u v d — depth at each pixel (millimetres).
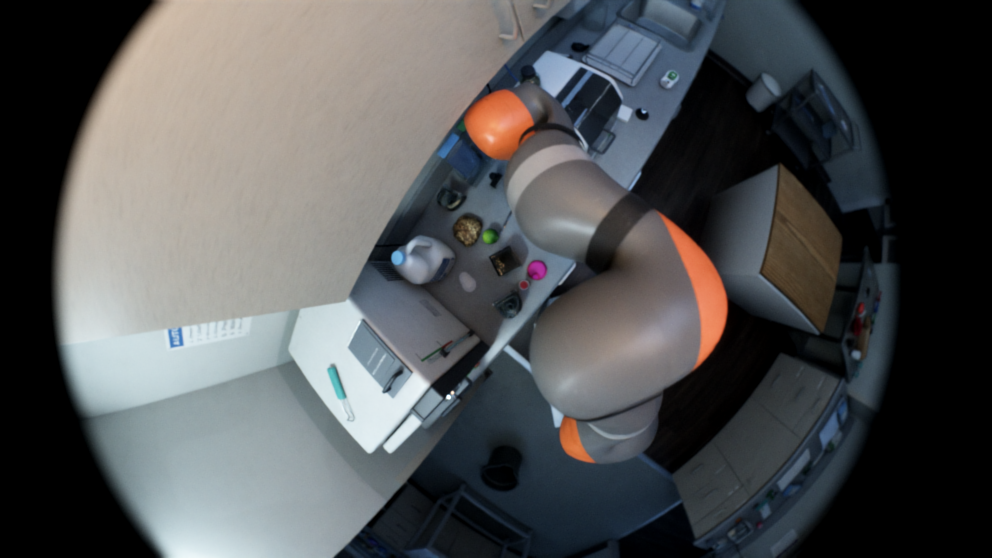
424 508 1912
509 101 332
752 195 759
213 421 409
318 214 249
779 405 700
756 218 712
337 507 494
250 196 162
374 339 559
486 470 1695
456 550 1574
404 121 257
